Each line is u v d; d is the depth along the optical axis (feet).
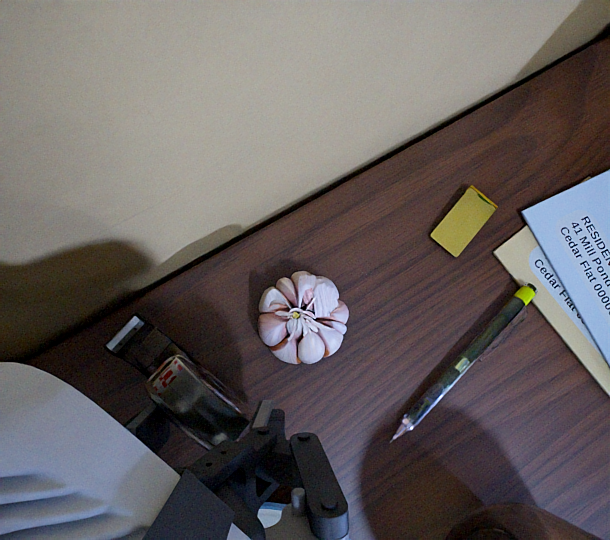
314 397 0.937
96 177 0.514
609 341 1.005
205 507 0.183
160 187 0.620
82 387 0.896
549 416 0.977
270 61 0.501
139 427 0.655
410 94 0.833
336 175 1.035
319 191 1.075
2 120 0.370
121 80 0.402
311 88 0.607
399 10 0.555
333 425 0.929
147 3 0.347
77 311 0.881
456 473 0.934
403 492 0.916
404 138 1.072
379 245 1.018
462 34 0.723
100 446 0.173
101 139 0.459
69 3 0.313
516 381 0.986
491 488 0.935
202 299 0.954
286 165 0.808
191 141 0.559
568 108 1.142
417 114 0.963
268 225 1.006
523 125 1.119
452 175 1.071
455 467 0.936
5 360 0.904
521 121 1.121
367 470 0.918
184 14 0.376
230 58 0.458
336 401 0.939
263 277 0.977
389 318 0.986
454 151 1.085
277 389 0.932
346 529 0.431
